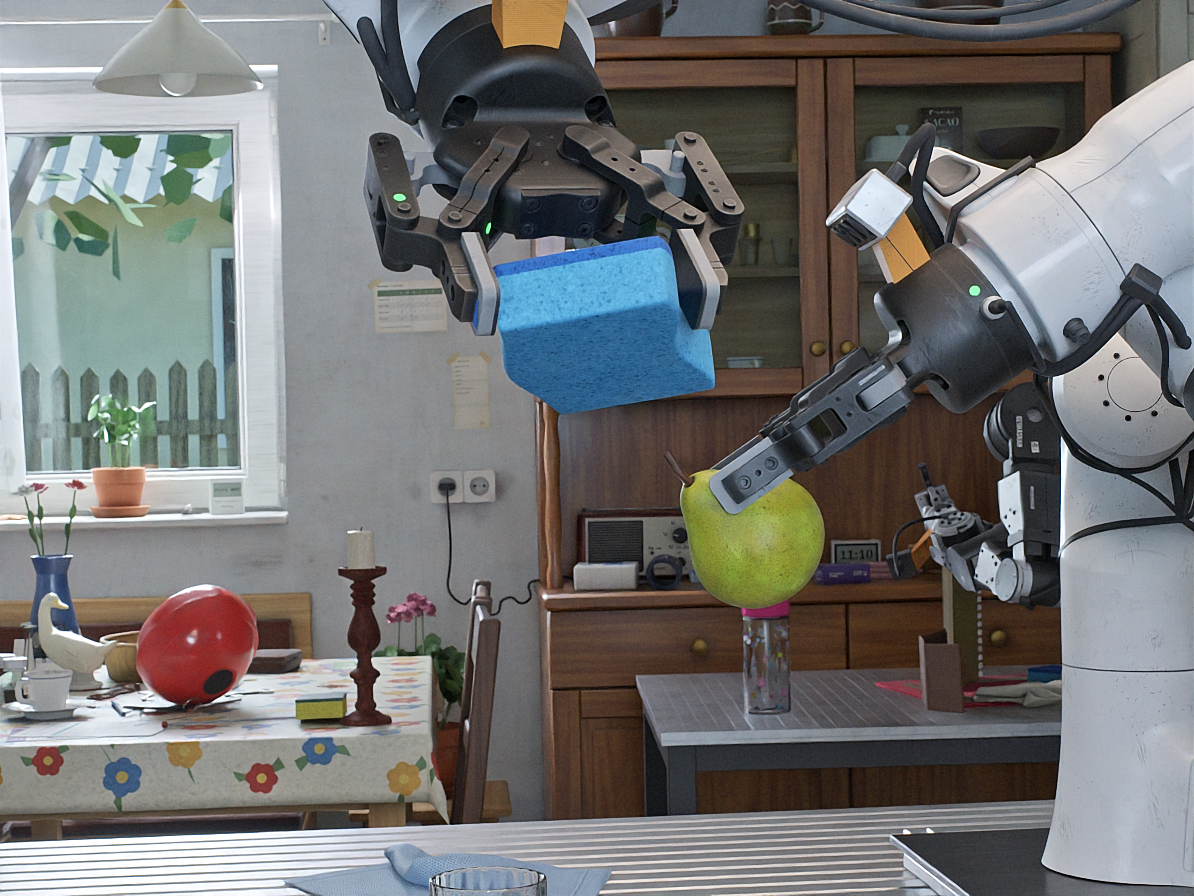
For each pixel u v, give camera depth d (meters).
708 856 1.850
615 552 4.635
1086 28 4.801
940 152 1.187
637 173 0.888
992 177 1.156
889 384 1.089
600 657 4.364
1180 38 4.338
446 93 0.911
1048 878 1.563
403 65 0.941
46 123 4.839
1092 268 1.114
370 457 4.746
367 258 4.739
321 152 4.730
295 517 4.738
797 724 3.496
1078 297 1.117
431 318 4.748
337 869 1.831
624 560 4.638
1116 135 1.129
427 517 4.756
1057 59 4.524
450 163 0.890
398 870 1.770
